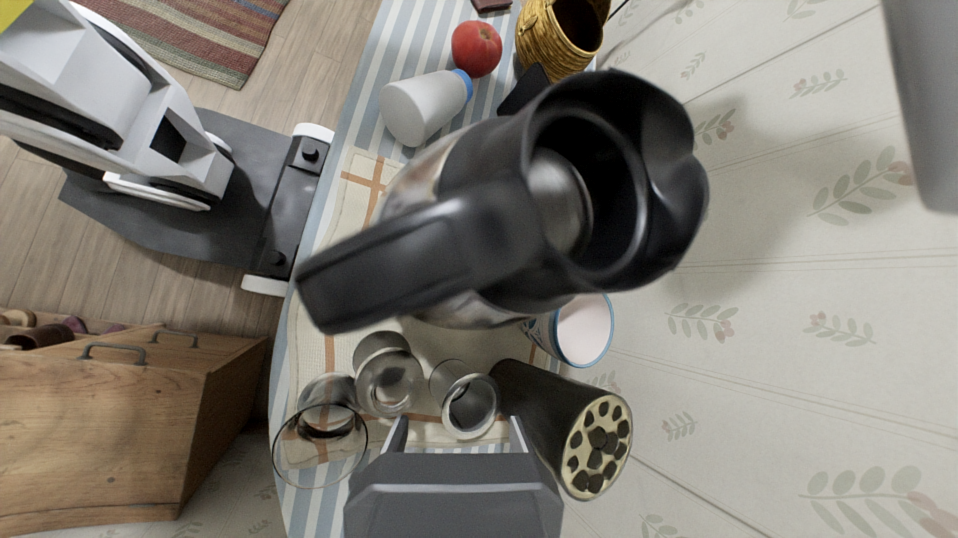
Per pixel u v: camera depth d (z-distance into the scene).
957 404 0.138
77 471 0.383
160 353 0.535
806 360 0.210
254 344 0.758
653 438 0.311
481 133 0.102
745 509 0.218
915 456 0.146
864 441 0.168
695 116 0.351
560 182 0.154
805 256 0.225
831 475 0.178
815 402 0.198
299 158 0.775
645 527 0.289
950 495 0.134
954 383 0.140
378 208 0.153
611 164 0.105
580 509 0.370
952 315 0.146
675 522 0.264
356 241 0.051
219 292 0.822
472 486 0.126
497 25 0.357
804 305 0.219
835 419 0.185
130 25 0.714
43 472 0.364
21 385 0.360
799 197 0.237
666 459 0.291
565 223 0.167
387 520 0.107
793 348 0.220
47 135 0.269
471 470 0.136
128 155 0.368
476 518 0.111
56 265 0.634
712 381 0.272
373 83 0.275
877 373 0.170
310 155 0.764
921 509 0.140
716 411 0.261
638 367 0.351
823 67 0.230
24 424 0.358
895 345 0.165
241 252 0.730
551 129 0.093
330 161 0.253
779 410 0.218
